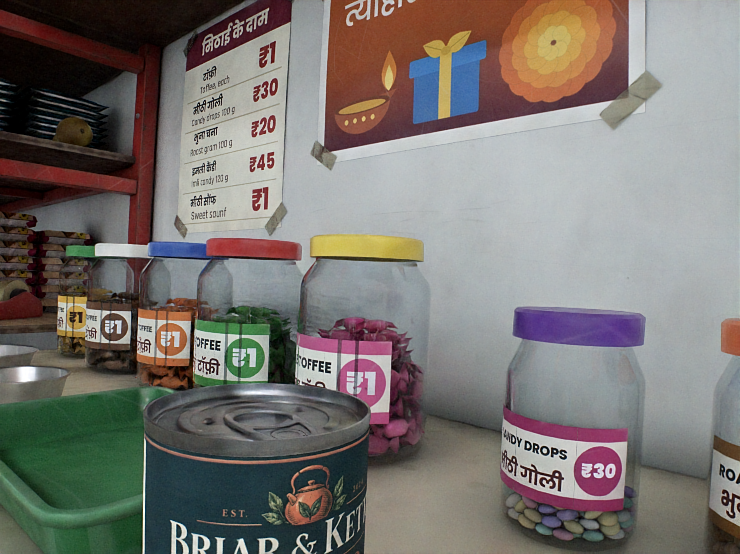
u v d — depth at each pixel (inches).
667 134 15.87
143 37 36.90
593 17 17.41
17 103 37.94
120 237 42.81
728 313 14.65
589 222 17.44
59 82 46.29
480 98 20.35
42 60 41.24
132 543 9.32
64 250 43.19
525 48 19.10
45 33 32.69
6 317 35.17
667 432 15.62
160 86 38.90
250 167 30.49
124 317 26.24
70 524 8.35
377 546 10.51
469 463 15.68
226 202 32.12
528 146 19.00
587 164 17.53
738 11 14.58
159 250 22.98
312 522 5.03
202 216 34.01
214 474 4.80
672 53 15.79
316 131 26.80
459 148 20.99
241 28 31.75
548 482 10.58
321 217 26.34
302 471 4.97
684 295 15.45
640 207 16.37
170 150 37.39
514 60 19.39
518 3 19.31
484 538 10.99
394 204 23.18
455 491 13.50
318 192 26.55
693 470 15.09
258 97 30.22
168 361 22.51
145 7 32.54
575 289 17.70
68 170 34.21
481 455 16.46
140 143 37.85
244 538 4.79
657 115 16.07
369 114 24.27
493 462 15.83
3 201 63.36
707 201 15.09
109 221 44.50
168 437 4.96
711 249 15.00
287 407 6.67
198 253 23.13
